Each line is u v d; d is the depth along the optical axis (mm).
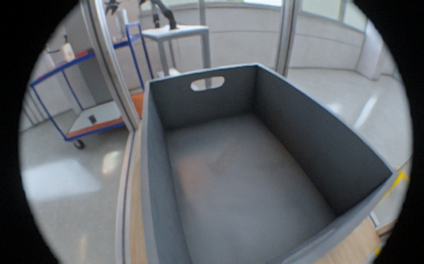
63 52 776
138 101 1479
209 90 393
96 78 1331
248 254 214
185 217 264
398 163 962
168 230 154
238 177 321
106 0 1201
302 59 2533
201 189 305
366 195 172
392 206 706
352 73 2749
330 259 195
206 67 1089
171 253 131
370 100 1837
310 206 262
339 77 2438
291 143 343
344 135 201
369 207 105
